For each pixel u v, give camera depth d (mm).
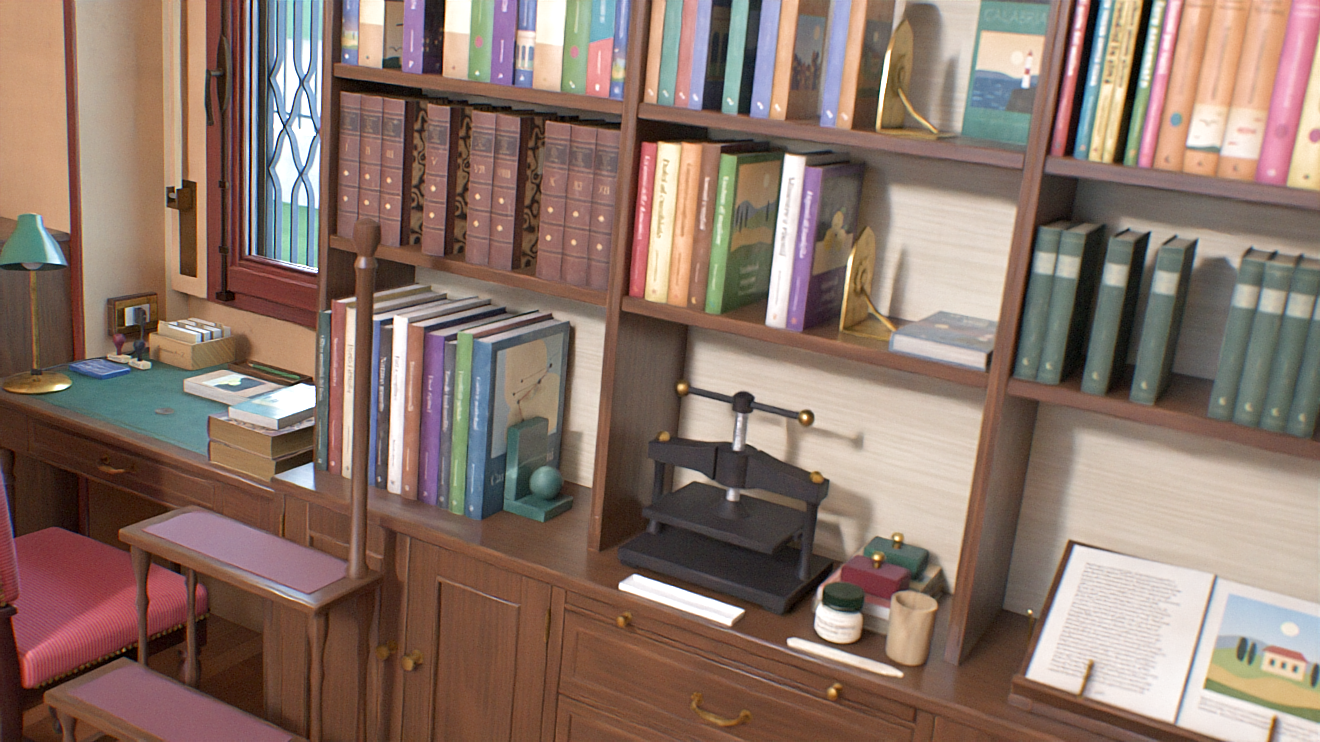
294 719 2347
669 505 2004
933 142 1668
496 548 2033
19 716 2222
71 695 2097
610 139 1919
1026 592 1965
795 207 1795
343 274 2265
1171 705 1612
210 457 2416
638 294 1944
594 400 2290
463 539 2055
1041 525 1933
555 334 2220
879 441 2037
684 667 1894
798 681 1807
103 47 2869
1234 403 1565
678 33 1830
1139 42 1573
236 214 3019
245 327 3147
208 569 2069
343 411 2249
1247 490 1781
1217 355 1766
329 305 2250
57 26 2828
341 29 2137
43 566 2463
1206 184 1518
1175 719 1600
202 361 2982
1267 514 1774
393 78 2080
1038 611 1961
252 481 2348
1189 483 1817
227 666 3159
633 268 1940
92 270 2965
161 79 3021
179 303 3206
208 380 2813
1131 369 1788
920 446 2004
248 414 2376
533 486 2167
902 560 1953
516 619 2039
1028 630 1921
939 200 1916
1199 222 1745
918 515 2028
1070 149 1640
